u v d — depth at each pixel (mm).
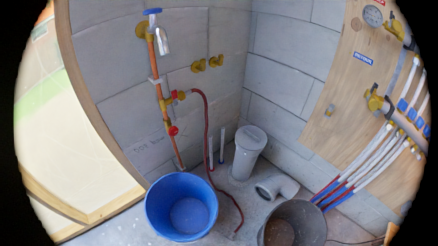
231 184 756
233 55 580
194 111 593
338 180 415
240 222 589
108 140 375
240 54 608
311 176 649
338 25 292
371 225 341
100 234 400
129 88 345
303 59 456
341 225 476
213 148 873
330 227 490
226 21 452
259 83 672
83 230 357
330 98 423
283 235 512
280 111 652
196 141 710
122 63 294
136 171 530
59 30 124
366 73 279
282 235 513
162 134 524
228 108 765
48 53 2601
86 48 200
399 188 207
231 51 558
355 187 376
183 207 634
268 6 437
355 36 256
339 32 303
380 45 197
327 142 497
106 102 307
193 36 403
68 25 139
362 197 406
